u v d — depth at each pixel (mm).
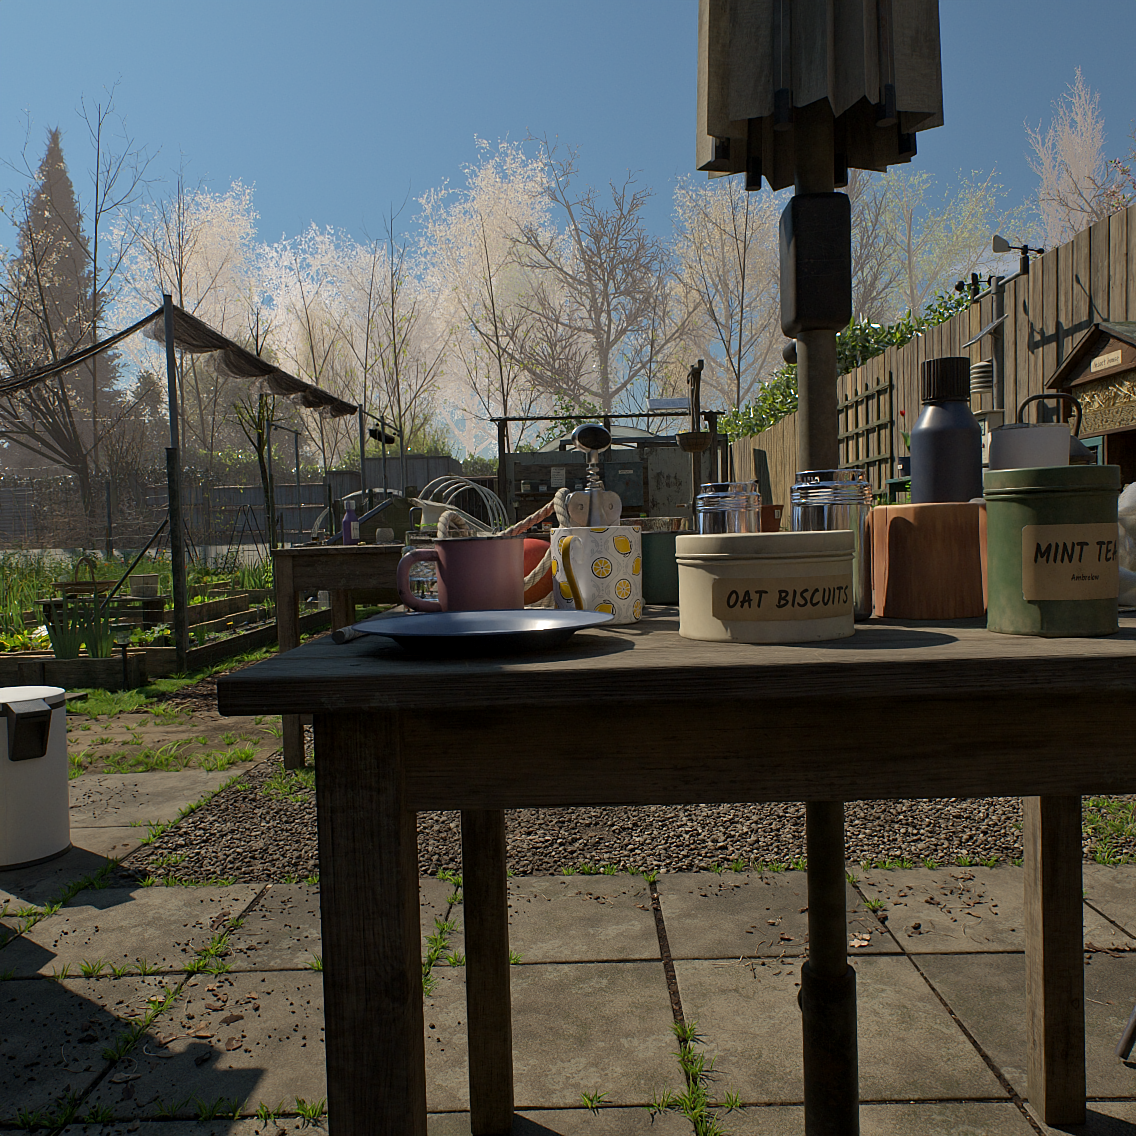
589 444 977
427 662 629
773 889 2181
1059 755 634
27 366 19783
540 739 637
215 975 1836
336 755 622
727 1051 1516
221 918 2101
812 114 938
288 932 2022
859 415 6785
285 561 3408
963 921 1980
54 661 5433
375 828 624
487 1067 1318
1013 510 681
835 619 688
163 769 3477
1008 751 635
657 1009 1653
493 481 18235
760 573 674
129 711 4766
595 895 2172
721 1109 1366
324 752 622
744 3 884
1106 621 669
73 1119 1399
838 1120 974
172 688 5384
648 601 1046
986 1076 1433
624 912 2072
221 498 20395
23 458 24466
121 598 6787
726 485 979
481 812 1302
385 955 627
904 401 5852
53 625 6864
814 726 635
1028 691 582
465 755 638
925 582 805
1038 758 635
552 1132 1326
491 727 637
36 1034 1642
